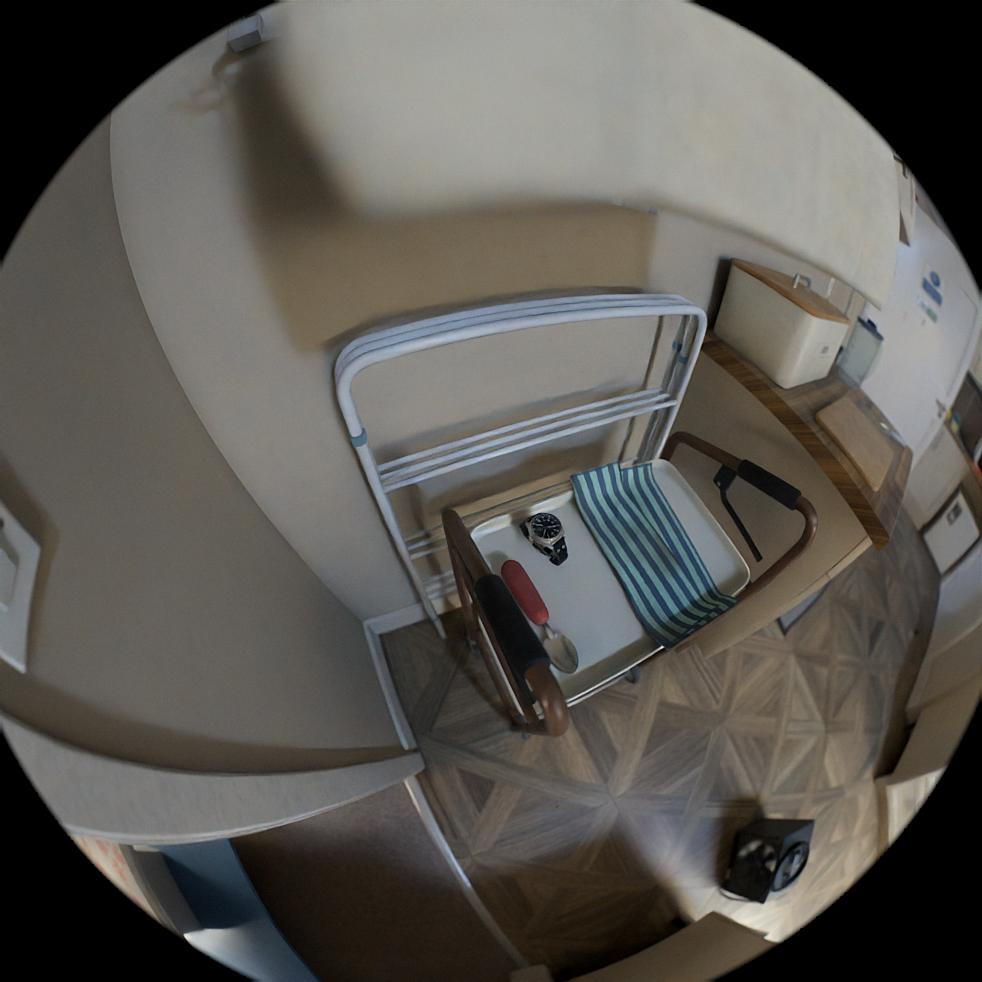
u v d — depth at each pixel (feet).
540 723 1.006
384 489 1.680
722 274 1.721
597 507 1.893
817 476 1.449
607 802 2.466
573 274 1.497
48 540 0.291
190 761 0.490
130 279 0.610
